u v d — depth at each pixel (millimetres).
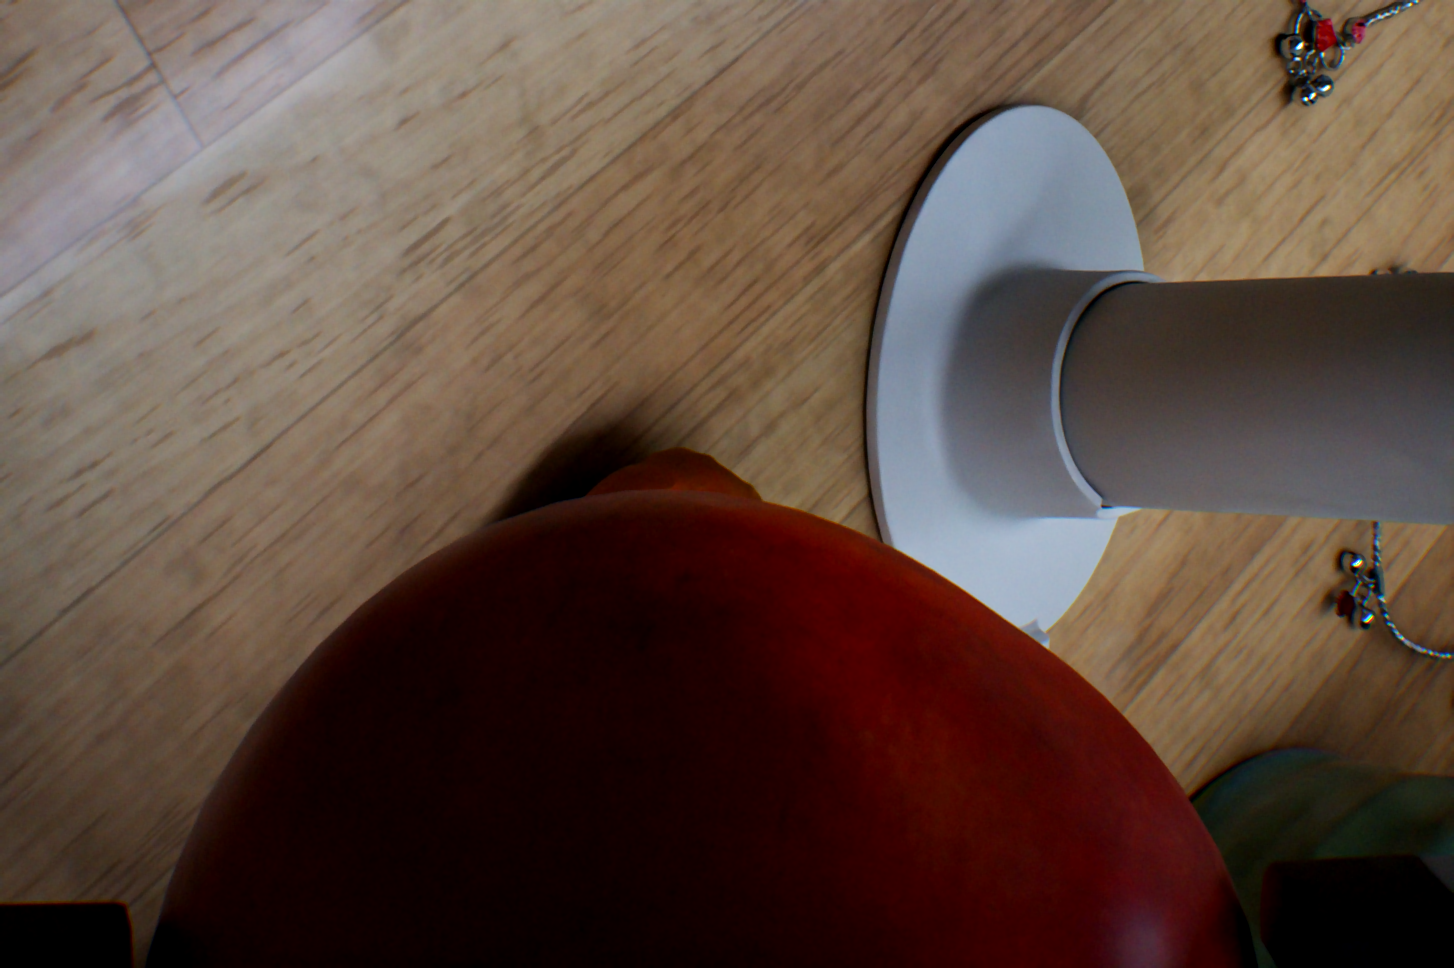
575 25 372
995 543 440
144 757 334
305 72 341
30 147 315
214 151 333
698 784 136
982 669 152
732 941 131
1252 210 490
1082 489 410
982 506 432
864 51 414
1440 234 536
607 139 378
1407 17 520
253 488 342
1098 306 413
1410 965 143
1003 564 443
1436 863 156
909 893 135
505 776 137
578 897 132
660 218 387
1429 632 548
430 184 357
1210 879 152
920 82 423
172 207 330
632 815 134
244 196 337
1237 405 380
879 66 416
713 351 397
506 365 369
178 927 147
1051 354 409
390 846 136
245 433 340
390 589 158
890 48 418
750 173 399
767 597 148
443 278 360
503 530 159
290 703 152
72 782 328
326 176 345
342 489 352
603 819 134
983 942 135
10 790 322
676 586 148
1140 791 152
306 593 349
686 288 392
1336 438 367
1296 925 153
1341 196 510
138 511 330
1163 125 469
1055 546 452
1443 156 534
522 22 366
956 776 142
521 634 145
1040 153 440
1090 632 468
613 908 131
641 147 383
